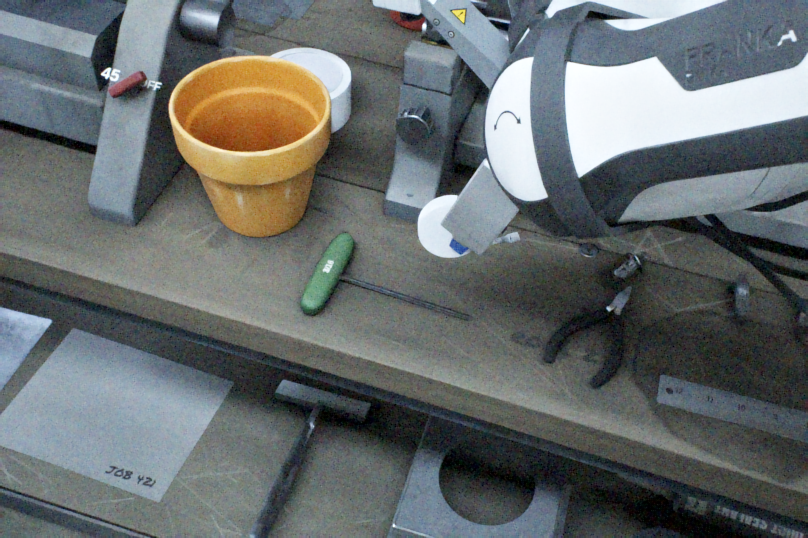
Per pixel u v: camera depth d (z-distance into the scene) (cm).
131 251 87.4
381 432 146.5
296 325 82.3
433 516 120.7
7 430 144.3
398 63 109.2
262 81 88.5
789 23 31.2
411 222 91.6
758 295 87.0
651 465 77.5
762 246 91.4
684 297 86.5
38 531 155.8
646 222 44.1
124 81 84.4
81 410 147.1
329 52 110.1
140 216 89.8
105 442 143.4
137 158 87.2
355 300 84.5
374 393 87.7
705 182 42.2
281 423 146.9
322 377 88.7
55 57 87.3
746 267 89.4
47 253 86.7
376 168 96.7
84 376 151.4
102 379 151.1
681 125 35.0
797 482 74.1
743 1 32.8
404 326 82.7
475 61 59.7
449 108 85.1
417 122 82.9
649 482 83.2
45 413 146.5
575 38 39.6
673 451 75.4
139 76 83.9
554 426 78.2
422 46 83.3
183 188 93.4
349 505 137.9
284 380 151.3
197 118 86.4
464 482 141.3
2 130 97.9
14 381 150.3
